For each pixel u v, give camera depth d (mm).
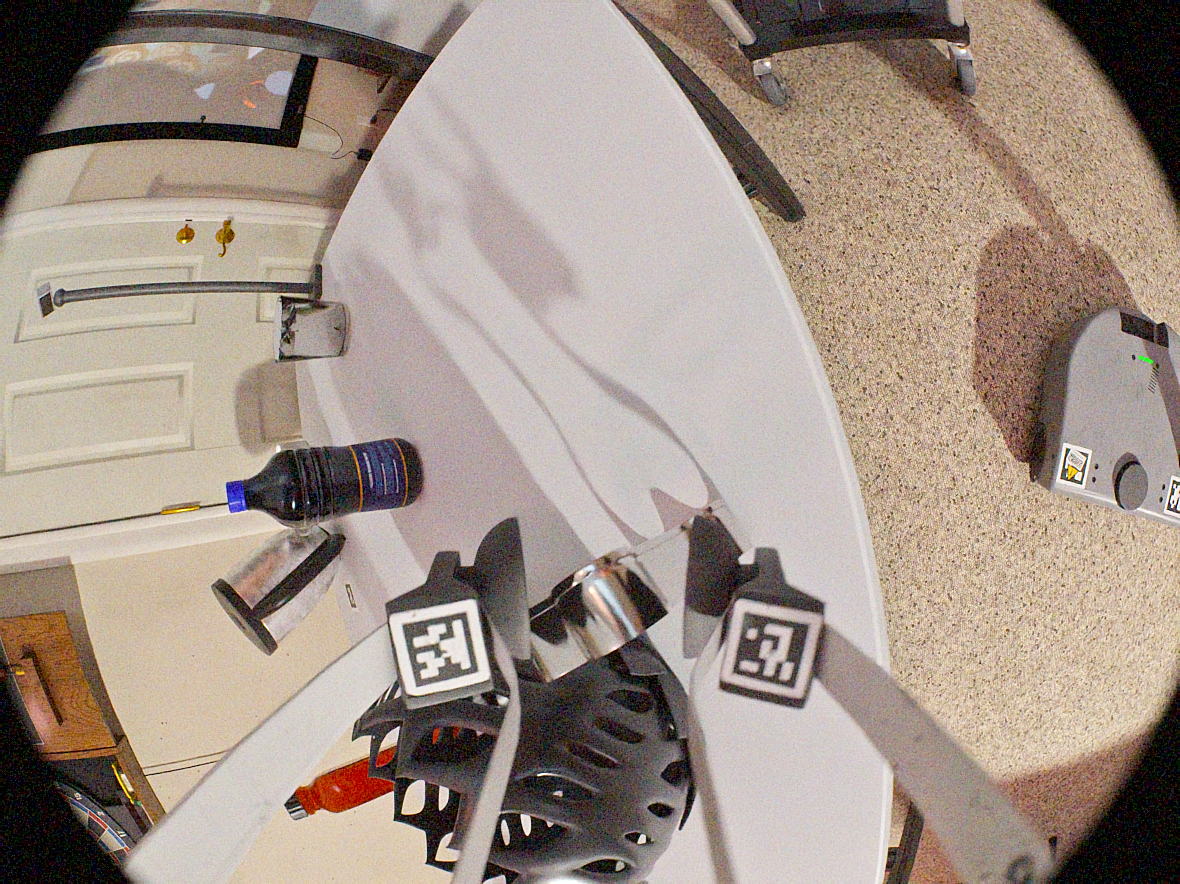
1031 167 382
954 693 583
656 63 166
